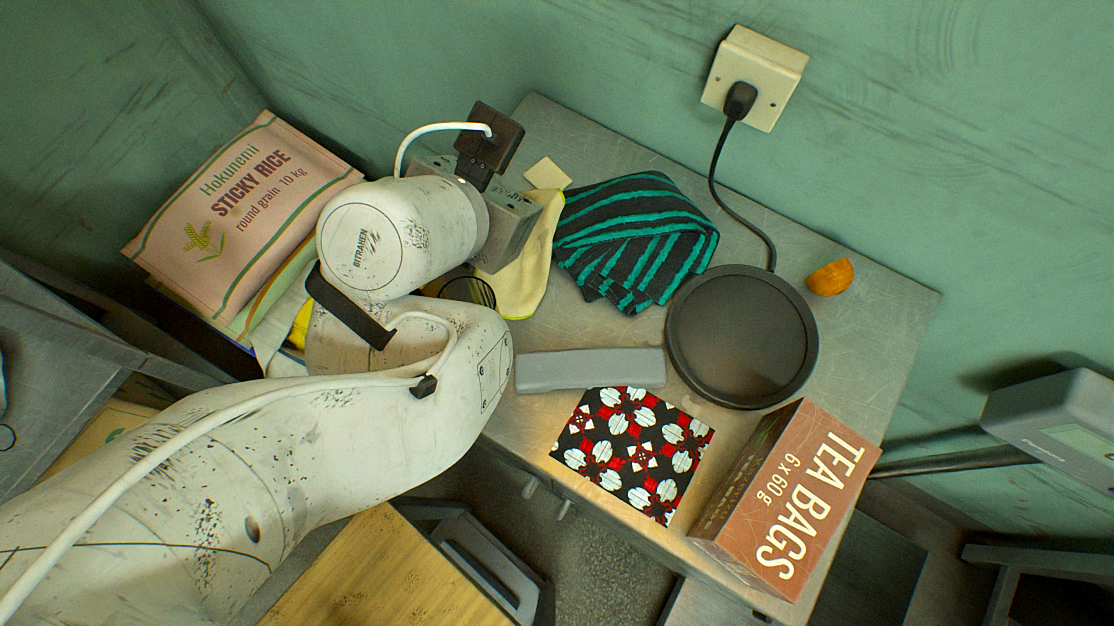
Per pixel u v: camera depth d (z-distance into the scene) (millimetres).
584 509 1034
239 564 213
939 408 986
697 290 718
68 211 1228
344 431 268
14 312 715
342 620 664
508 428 676
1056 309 662
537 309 726
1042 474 987
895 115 564
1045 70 461
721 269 722
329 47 1083
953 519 1385
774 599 616
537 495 1432
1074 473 761
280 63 1271
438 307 376
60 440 875
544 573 1373
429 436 297
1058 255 600
